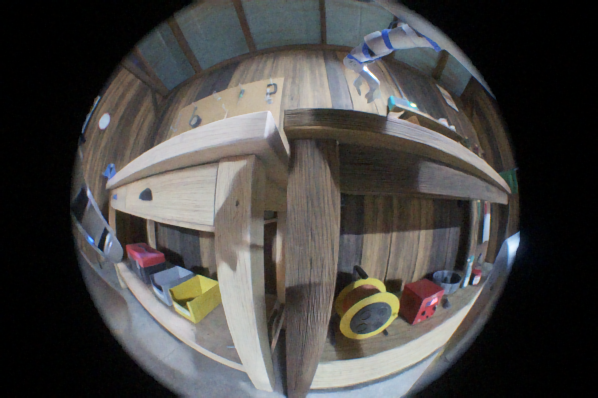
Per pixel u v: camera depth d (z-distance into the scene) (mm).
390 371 121
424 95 712
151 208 256
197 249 840
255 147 192
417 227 683
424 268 647
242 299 200
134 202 278
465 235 553
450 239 624
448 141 133
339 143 195
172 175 249
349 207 748
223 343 278
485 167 104
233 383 166
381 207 727
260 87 853
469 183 152
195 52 702
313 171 181
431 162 174
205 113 899
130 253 428
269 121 171
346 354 281
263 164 263
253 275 212
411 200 701
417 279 648
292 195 182
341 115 157
